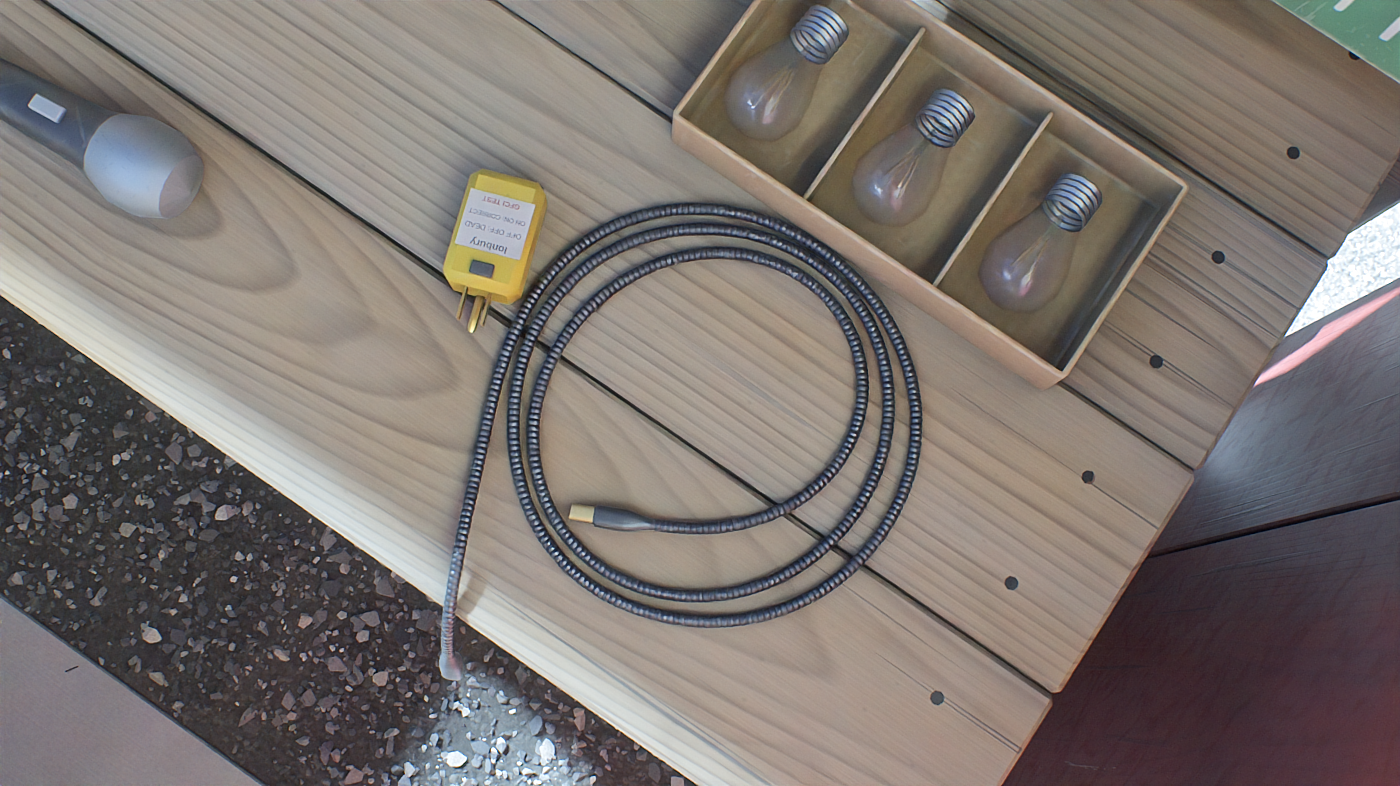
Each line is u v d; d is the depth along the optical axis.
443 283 0.852
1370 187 0.880
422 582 0.825
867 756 0.819
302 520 1.727
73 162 0.830
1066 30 0.889
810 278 0.853
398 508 0.831
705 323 0.853
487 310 0.829
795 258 0.861
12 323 1.751
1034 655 0.831
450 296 0.851
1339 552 1.022
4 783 1.664
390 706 1.699
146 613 1.705
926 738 0.822
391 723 1.696
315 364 0.842
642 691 0.820
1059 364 0.846
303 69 0.868
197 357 0.840
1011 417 0.851
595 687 0.820
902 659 0.828
